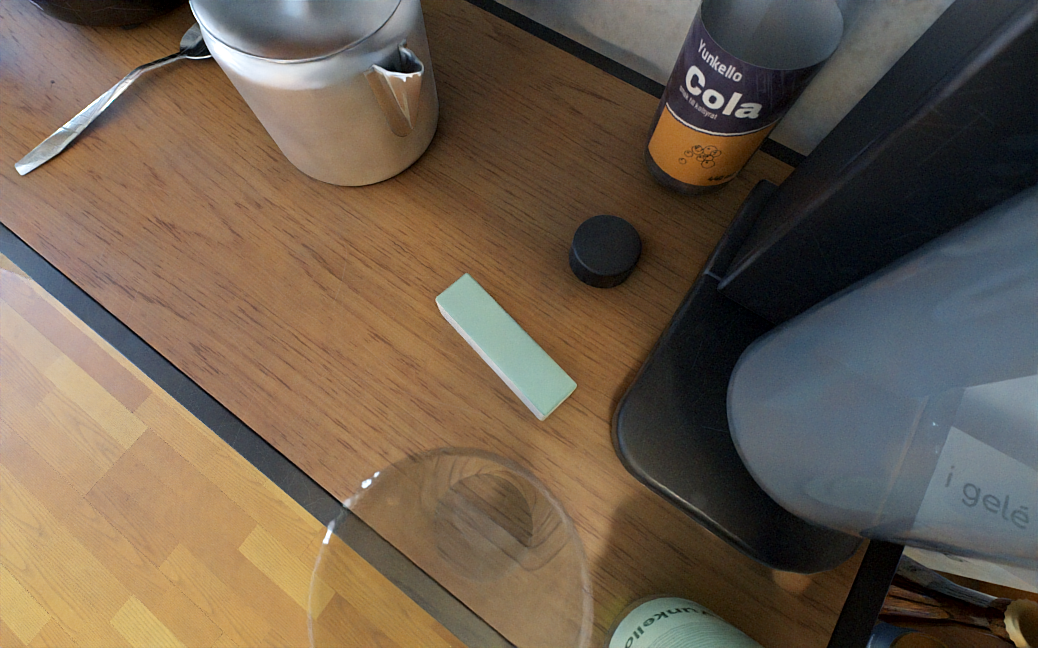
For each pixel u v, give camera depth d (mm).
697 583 226
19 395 1129
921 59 154
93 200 301
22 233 293
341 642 955
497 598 225
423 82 265
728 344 243
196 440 1090
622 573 228
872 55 256
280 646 954
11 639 962
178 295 278
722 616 222
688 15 297
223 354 266
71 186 304
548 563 230
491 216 294
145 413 1112
